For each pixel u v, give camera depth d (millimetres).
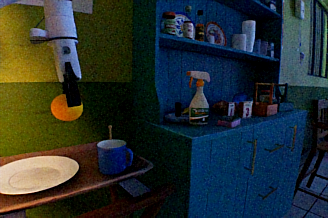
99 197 916
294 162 1306
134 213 1030
